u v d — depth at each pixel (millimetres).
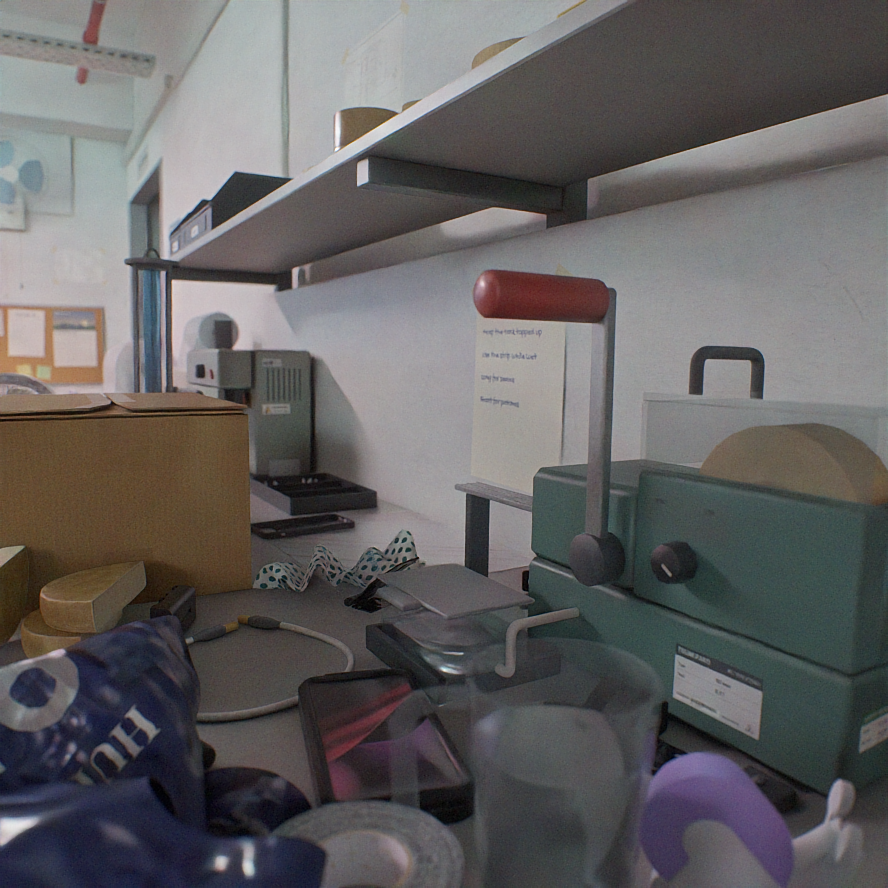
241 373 1536
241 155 2358
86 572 697
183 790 372
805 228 620
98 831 289
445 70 1257
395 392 1307
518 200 885
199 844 296
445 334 1148
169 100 3368
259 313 2254
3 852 274
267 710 532
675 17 452
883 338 567
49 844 280
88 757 391
